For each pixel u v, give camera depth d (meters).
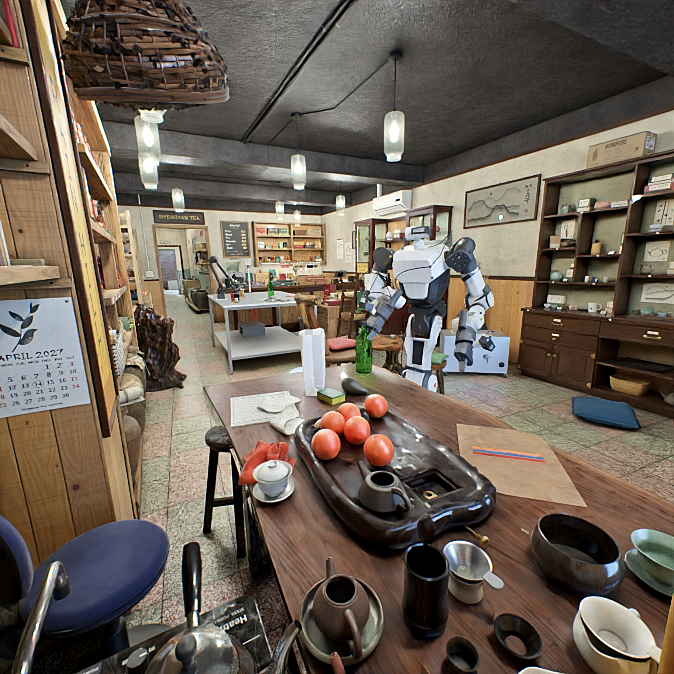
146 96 1.161
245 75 2.728
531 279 4.110
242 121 3.596
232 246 7.894
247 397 1.468
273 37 2.282
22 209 1.001
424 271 1.764
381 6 2.030
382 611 0.543
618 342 3.396
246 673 0.404
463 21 2.174
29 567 0.749
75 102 2.115
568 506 0.798
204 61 1.226
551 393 3.448
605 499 0.820
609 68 2.771
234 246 7.914
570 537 0.682
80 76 1.172
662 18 1.832
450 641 0.495
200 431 2.806
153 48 1.116
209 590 1.443
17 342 1.046
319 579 0.626
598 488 0.858
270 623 1.307
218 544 1.675
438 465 0.886
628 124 3.175
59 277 1.045
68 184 1.155
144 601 1.406
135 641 1.230
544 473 0.916
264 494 0.847
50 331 1.078
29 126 0.979
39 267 0.865
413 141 4.297
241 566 1.552
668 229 3.001
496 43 2.402
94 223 1.715
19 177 0.987
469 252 1.669
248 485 0.895
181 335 6.654
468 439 1.093
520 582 0.614
